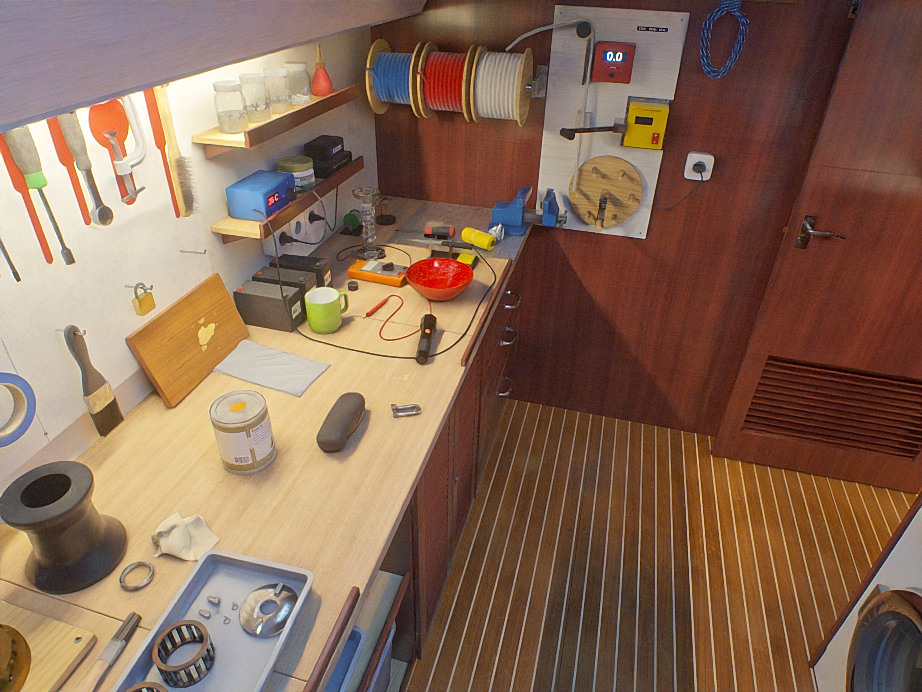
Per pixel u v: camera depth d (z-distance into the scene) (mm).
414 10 1834
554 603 1824
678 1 1720
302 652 795
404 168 2225
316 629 823
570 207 2120
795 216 1818
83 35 619
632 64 1767
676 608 1816
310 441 1142
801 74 1731
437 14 1913
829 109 1644
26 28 545
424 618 1506
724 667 1662
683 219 2049
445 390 1286
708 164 1893
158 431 1153
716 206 1996
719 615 1798
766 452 2295
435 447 1309
